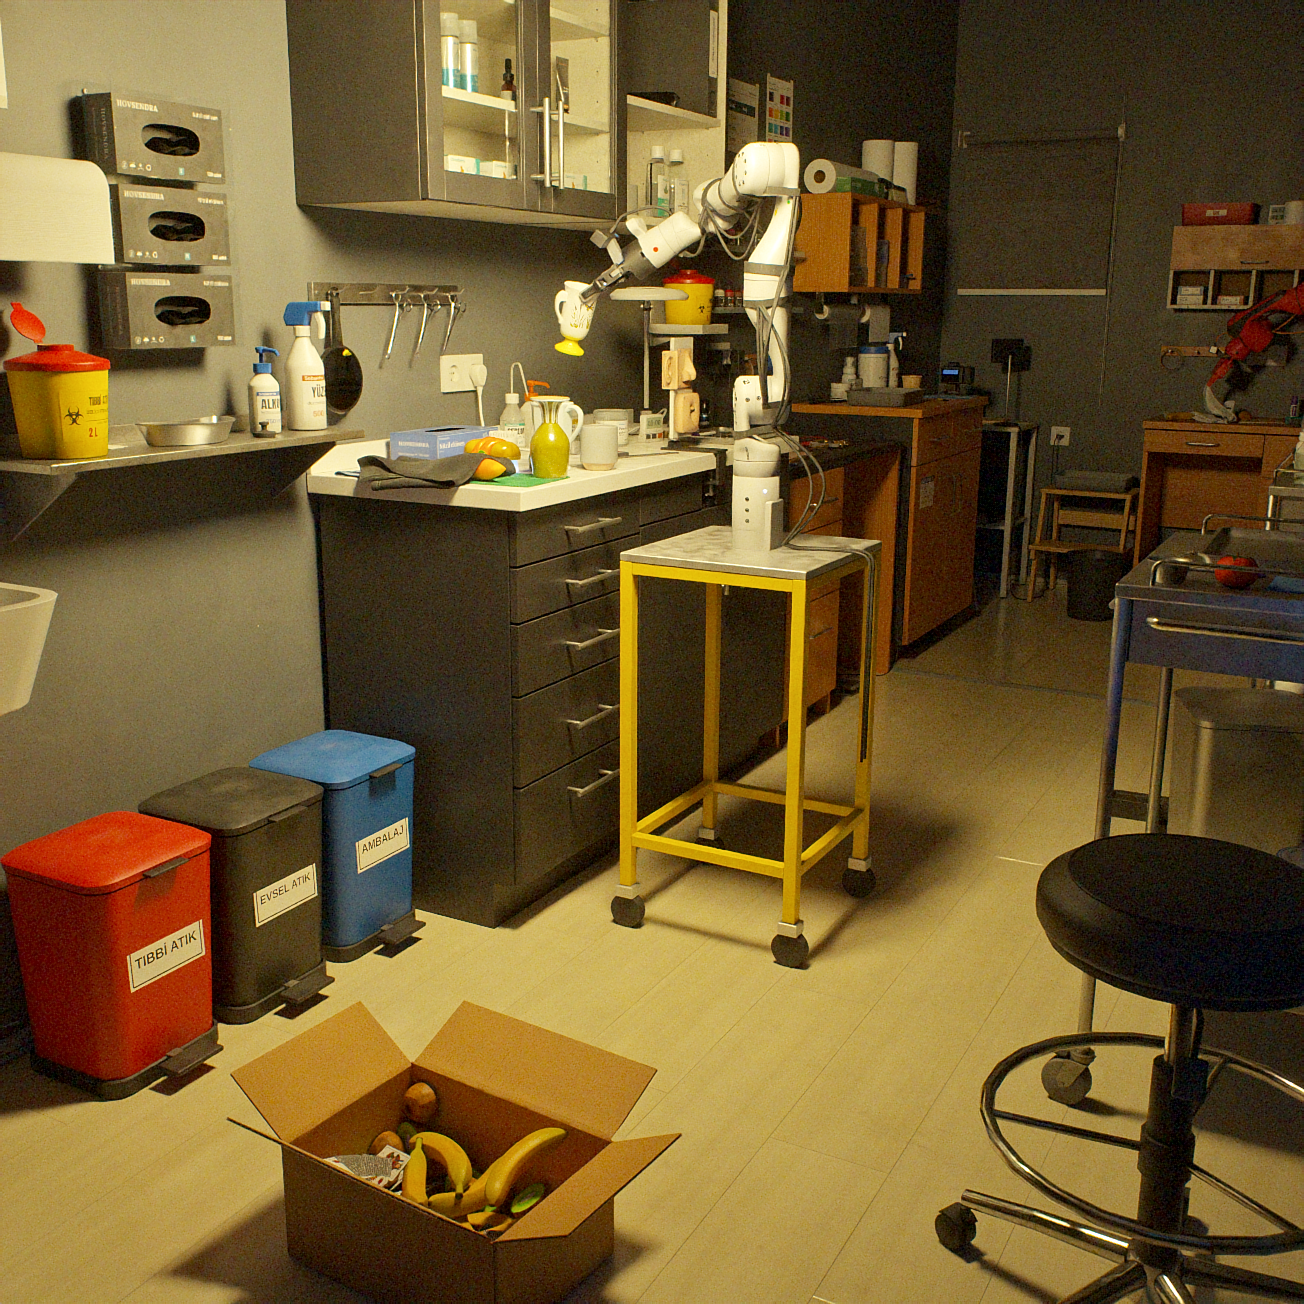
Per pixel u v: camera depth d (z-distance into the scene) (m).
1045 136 5.933
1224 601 1.961
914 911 2.940
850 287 4.745
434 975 2.646
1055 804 3.578
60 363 2.090
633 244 2.890
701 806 3.545
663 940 2.797
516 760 2.728
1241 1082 2.301
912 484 4.756
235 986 2.448
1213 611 1.994
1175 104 5.724
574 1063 1.953
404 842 2.785
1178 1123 1.613
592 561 2.875
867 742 2.915
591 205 3.044
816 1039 2.425
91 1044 2.215
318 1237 1.817
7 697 1.848
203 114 2.380
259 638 2.756
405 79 2.525
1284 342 5.713
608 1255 1.862
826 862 3.195
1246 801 2.941
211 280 2.440
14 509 2.210
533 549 2.674
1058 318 6.116
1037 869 3.164
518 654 2.673
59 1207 1.961
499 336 3.346
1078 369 6.120
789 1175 2.046
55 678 2.343
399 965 2.683
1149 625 1.969
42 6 2.172
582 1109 1.886
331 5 2.568
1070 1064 2.206
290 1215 1.842
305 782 2.552
